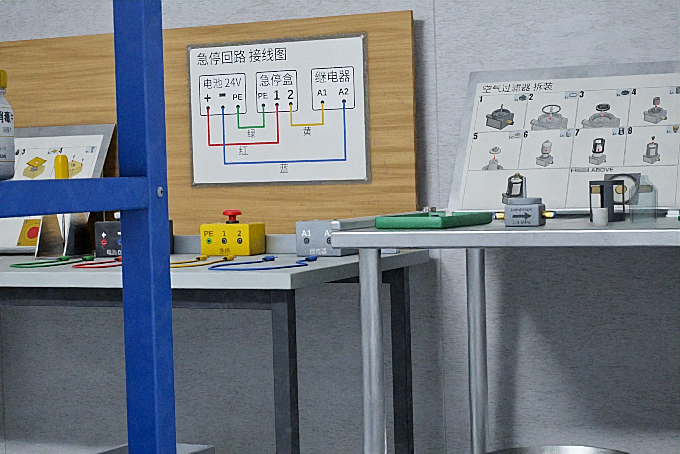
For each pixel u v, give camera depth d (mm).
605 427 2891
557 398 2930
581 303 2900
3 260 3001
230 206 3157
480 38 2962
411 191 2977
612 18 2846
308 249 2826
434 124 3013
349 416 3127
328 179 3050
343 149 3032
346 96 3023
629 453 2660
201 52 3164
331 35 3036
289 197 3096
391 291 2946
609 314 2877
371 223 2465
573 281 2905
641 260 2845
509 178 2713
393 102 2985
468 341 2875
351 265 2619
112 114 3273
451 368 3023
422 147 3027
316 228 2817
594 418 2900
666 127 2650
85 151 3244
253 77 3113
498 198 2699
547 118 2752
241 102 3128
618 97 2719
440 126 3008
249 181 3129
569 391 2919
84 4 3362
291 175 3086
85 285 2559
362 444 3118
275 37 3091
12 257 3106
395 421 2956
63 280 2579
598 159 2666
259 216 3128
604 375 2887
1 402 3518
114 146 3275
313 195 3072
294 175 3083
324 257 2789
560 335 2921
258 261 2679
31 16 3426
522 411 2963
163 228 1354
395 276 2941
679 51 2795
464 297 3004
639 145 2650
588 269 2890
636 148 2649
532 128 2752
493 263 2973
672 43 2799
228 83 3139
